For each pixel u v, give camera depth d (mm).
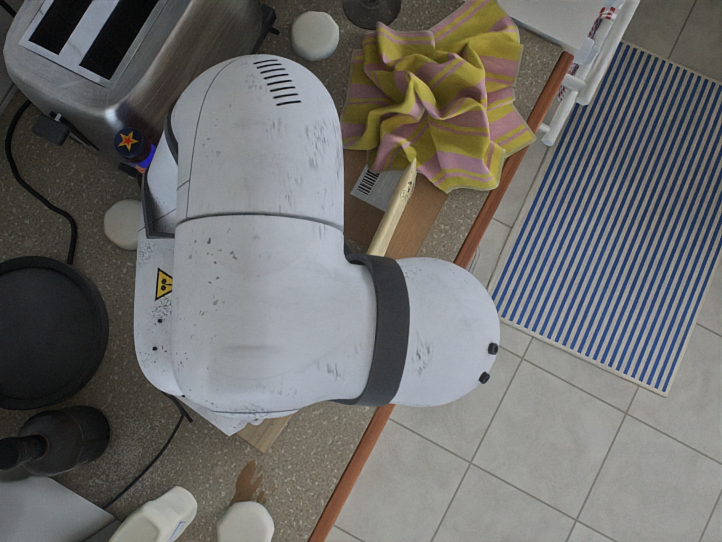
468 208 740
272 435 690
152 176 407
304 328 252
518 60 757
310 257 260
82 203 746
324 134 275
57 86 567
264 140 258
